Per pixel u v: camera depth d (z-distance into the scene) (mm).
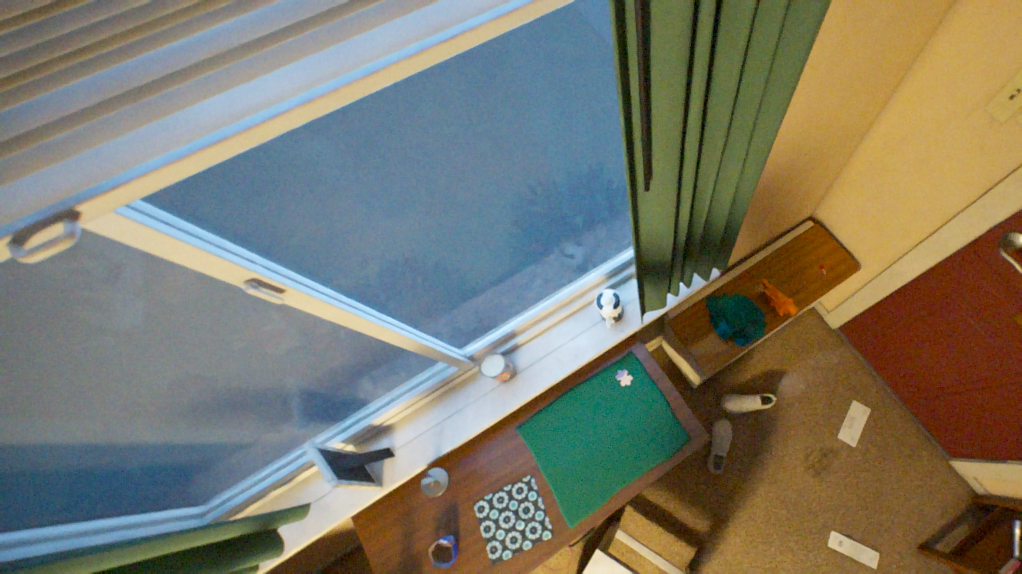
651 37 373
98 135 291
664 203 624
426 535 1062
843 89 863
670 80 412
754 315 1377
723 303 1384
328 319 627
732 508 1700
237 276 482
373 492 1017
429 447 1052
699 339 1425
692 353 1409
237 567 815
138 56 270
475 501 1087
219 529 746
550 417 1156
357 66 346
